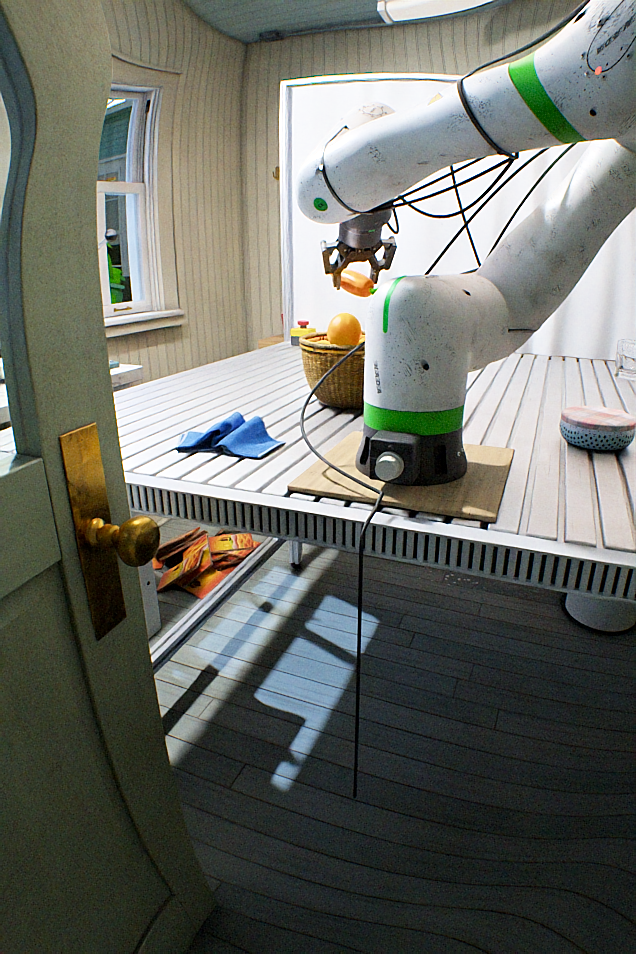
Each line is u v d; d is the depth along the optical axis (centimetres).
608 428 86.3
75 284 53.4
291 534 70.5
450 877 109.1
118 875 66.6
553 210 69.7
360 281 105.9
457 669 176.8
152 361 253.9
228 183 286.3
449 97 55.5
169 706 161.6
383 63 245.3
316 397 122.8
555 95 45.5
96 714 64.8
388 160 64.8
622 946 90.9
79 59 43.4
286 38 253.3
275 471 80.3
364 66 249.5
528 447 90.6
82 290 54.4
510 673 174.7
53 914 54.5
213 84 251.3
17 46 38.9
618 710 156.5
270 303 315.0
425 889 106.2
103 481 60.8
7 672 50.6
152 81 204.6
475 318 70.4
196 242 270.3
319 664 178.9
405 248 181.8
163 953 79.0
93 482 59.4
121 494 64.3
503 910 95.3
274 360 166.3
